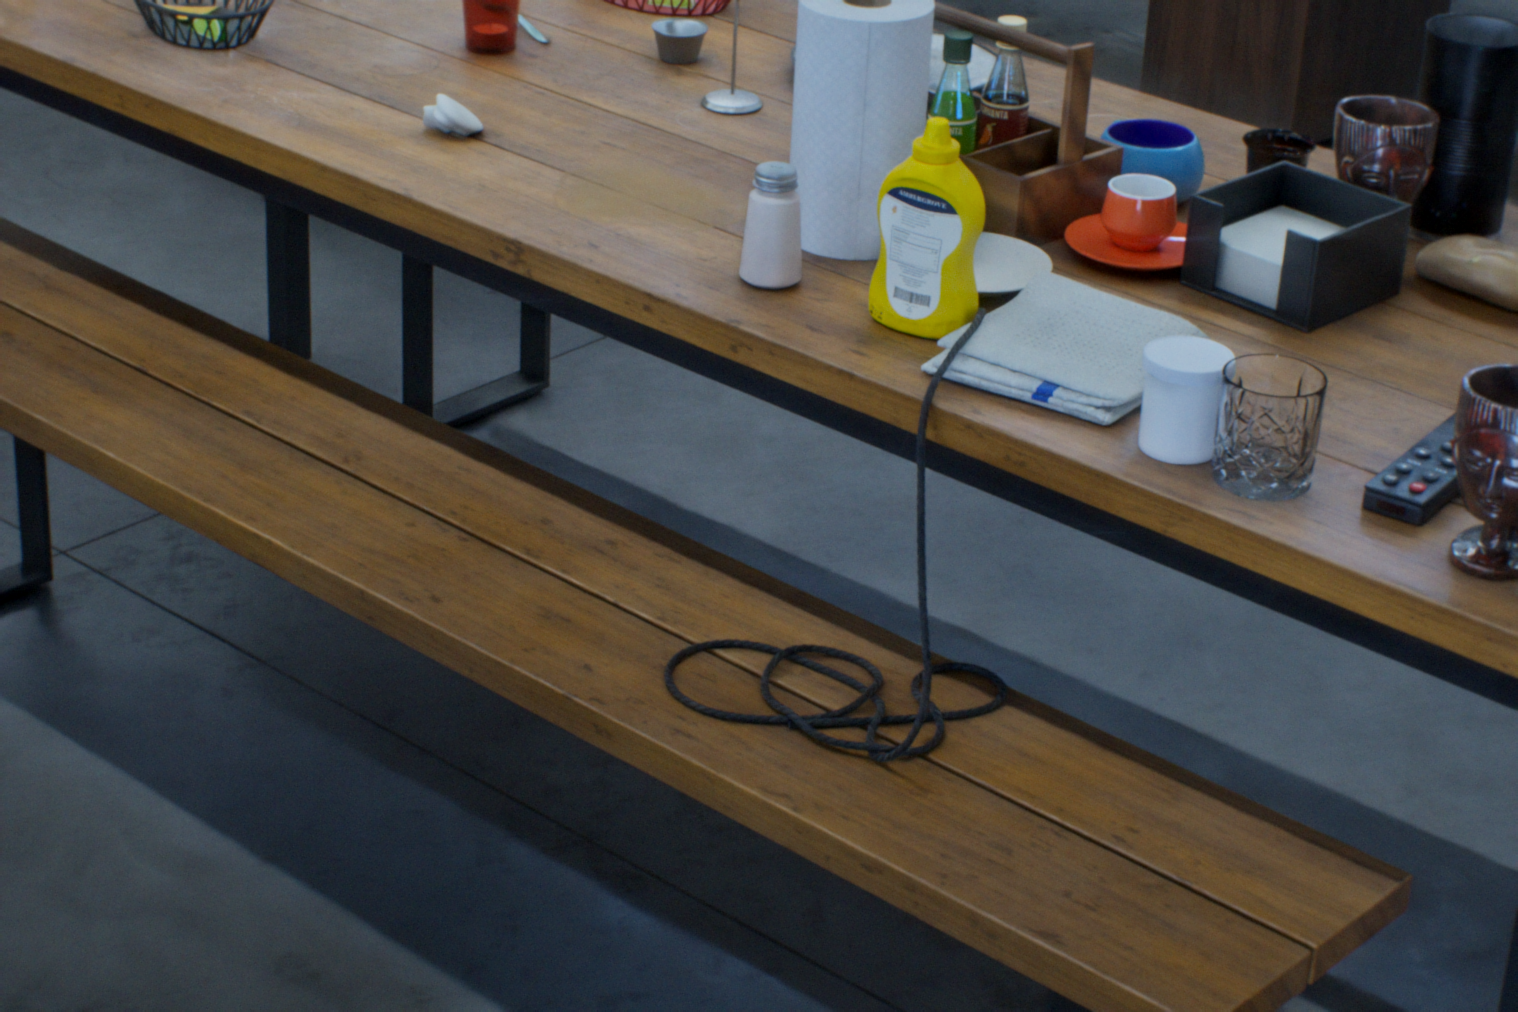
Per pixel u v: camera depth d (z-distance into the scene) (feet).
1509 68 9.335
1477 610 7.398
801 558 12.759
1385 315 9.036
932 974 10.140
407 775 11.100
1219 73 17.403
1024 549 12.925
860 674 8.954
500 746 11.310
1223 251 9.060
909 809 8.306
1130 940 7.795
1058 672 11.995
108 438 10.135
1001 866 8.075
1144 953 7.746
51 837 10.630
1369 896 8.025
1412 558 7.630
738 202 9.621
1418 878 10.790
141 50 10.682
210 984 9.906
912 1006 9.975
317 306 14.896
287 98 10.302
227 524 9.684
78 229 15.647
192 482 9.873
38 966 9.950
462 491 9.903
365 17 11.124
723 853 10.735
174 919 10.223
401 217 9.598
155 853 10.571
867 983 10.078
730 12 11.372
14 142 16.735
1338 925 7.897
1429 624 7.462
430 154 9.882
